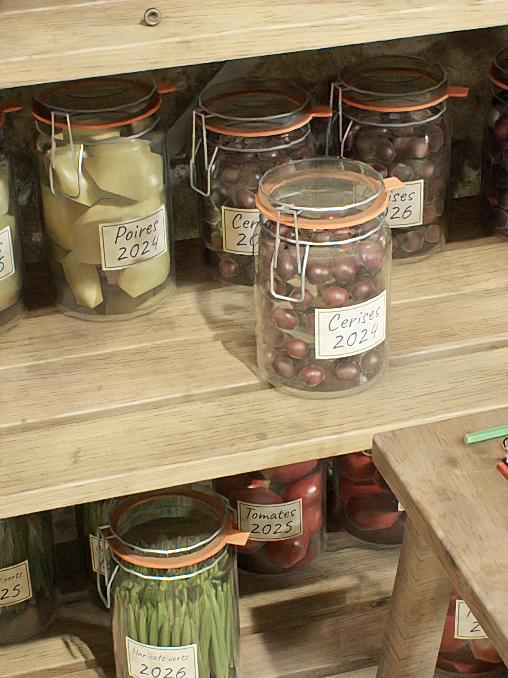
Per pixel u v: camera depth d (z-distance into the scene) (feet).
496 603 2.899
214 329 3.953
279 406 3.630
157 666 3.978
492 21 3.117
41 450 3.501
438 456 3.320
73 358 3.863
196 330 3.951
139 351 3.906
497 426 3.413
